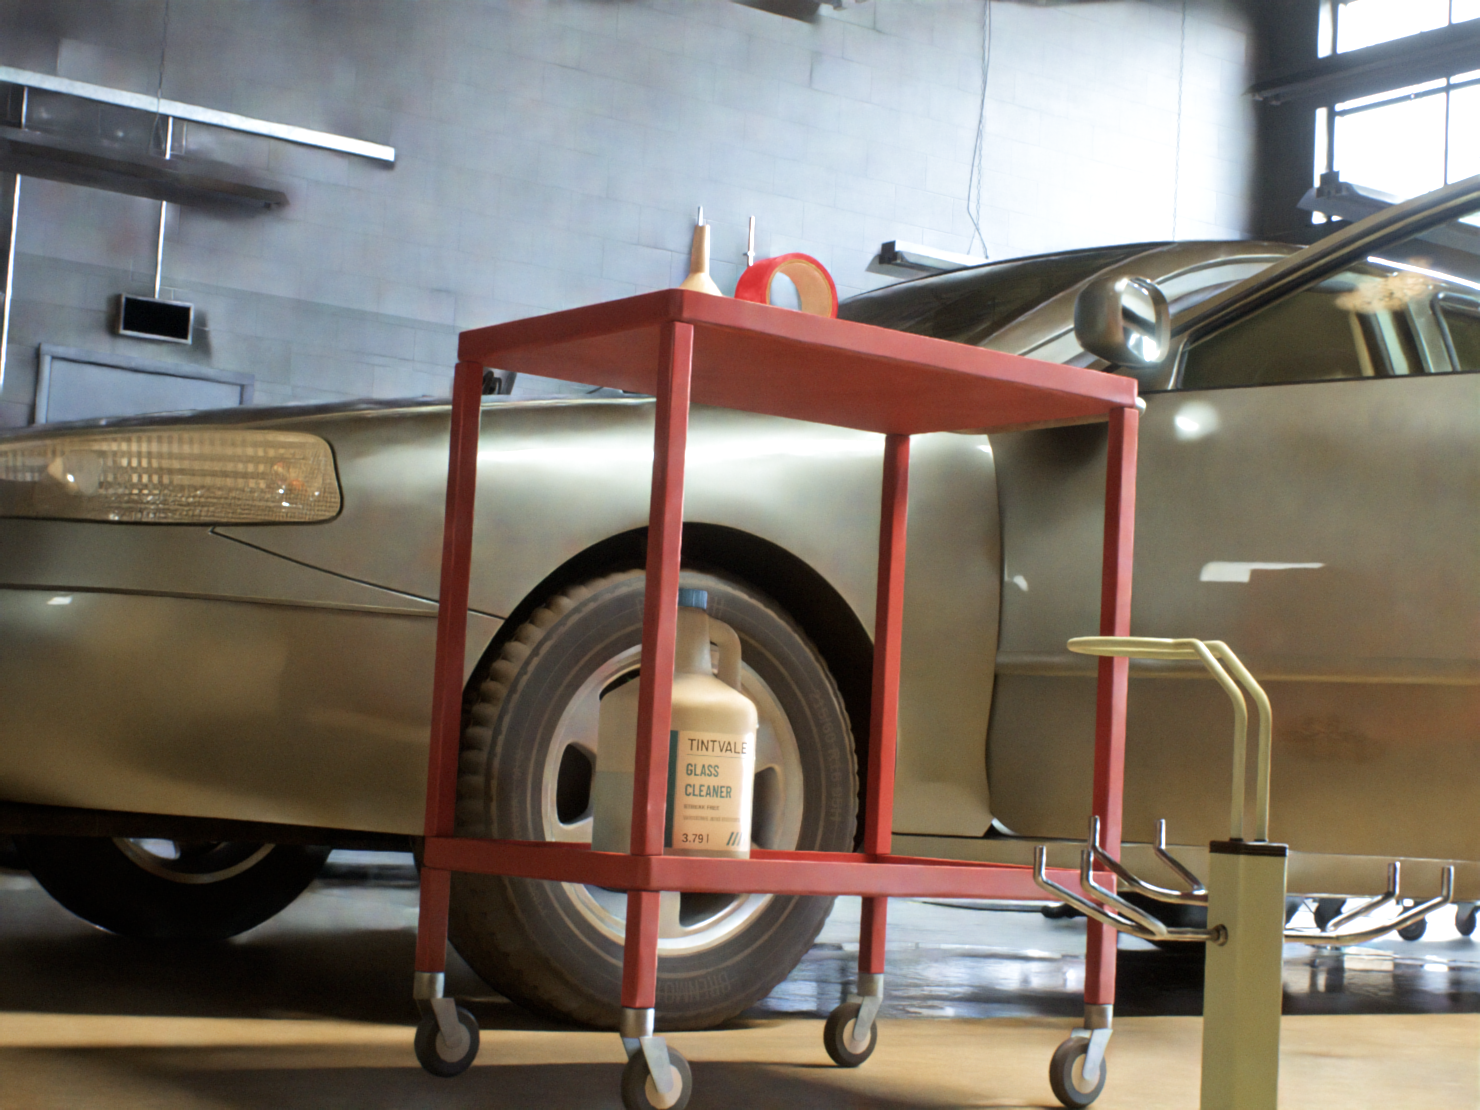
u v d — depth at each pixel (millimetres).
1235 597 3643
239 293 11699
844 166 13763
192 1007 3475
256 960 4397
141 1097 2509
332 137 11935
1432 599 3490
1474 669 3445
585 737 3461
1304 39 15493
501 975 3446
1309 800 3587
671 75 13136
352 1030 3287
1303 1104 3026
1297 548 3605
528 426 3459
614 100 12928
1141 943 6714
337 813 3310
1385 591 3527
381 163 12149
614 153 12915
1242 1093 2205
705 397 3036
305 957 4535
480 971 3506
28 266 11129
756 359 2753
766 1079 2986
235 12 11745
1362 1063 3598
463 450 2858
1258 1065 2214
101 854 4692
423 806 3342
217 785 3248
